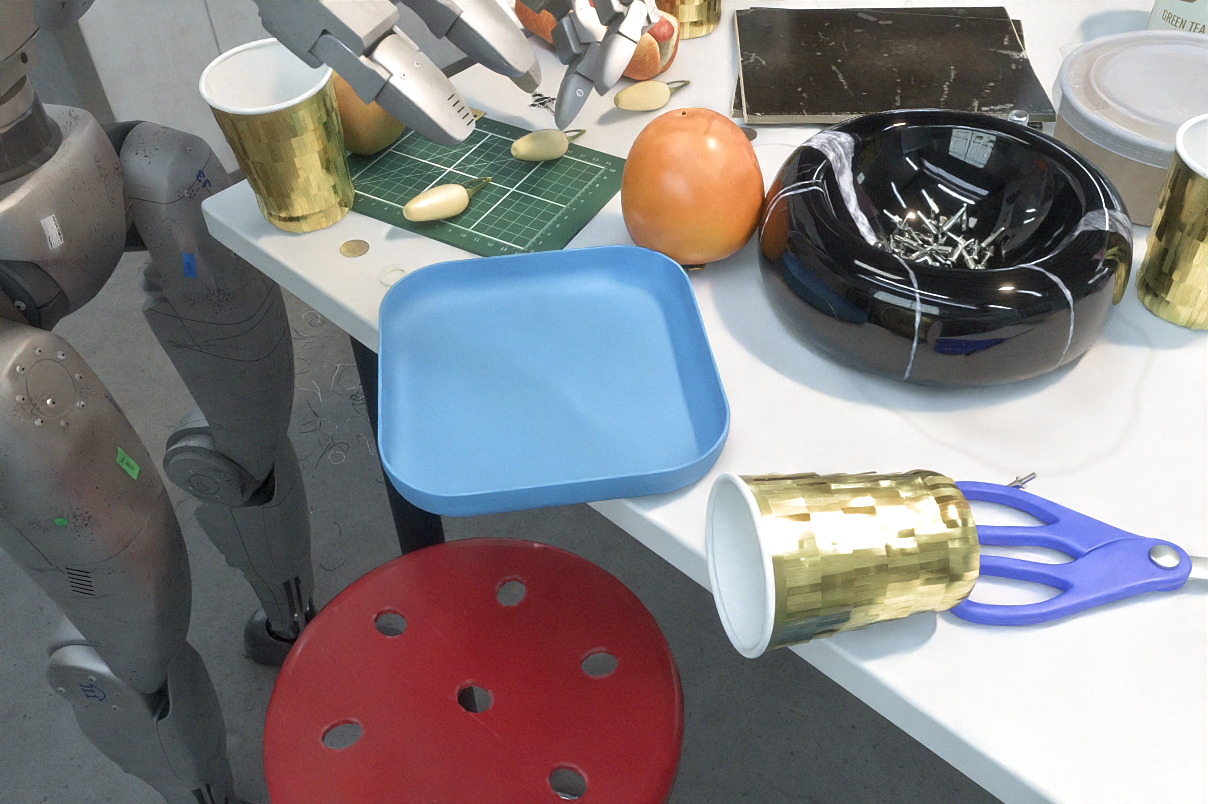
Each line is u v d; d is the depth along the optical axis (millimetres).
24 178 698
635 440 561
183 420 1068
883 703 472
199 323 907
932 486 461
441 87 391
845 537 435
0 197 684
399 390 588
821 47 834
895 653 473
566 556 862
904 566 442
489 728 759
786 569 426
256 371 954
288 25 377
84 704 923
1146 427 563
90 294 768
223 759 1056
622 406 578
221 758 1045
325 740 1258
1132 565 488
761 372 598
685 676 1306
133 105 1804
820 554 431
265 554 1154
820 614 436
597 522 1472
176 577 836
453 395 587
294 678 790
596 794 725
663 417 572
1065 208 603
